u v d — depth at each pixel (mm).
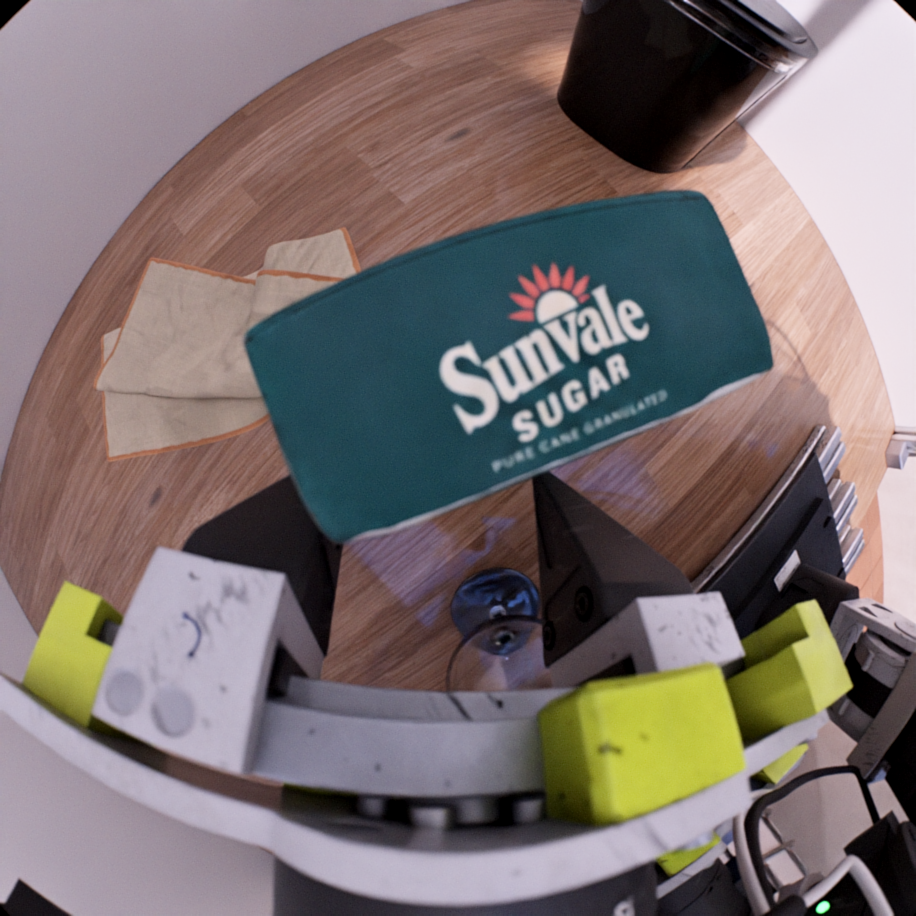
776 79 66
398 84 184
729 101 99
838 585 156
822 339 224
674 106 124
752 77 72
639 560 73
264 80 162
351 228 202
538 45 178
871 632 111
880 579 1144
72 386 201
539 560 97
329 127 188
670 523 237
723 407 228
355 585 233
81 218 139
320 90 180
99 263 188
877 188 106
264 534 59
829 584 163
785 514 203
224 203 192
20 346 158
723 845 53
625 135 174
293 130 186
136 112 103
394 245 206
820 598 164
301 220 199
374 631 237
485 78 185
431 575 234
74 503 215
